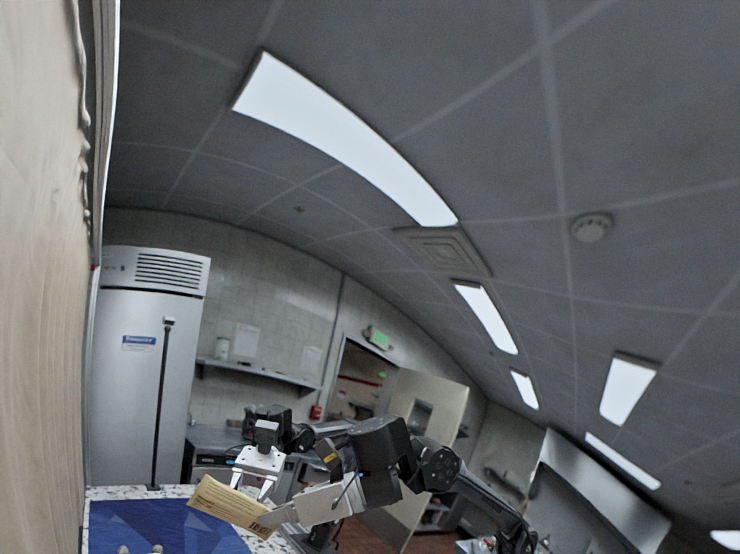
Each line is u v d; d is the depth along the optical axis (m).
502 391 2.142
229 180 0.614
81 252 0.379
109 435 1.409
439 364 2.408
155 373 1.276
